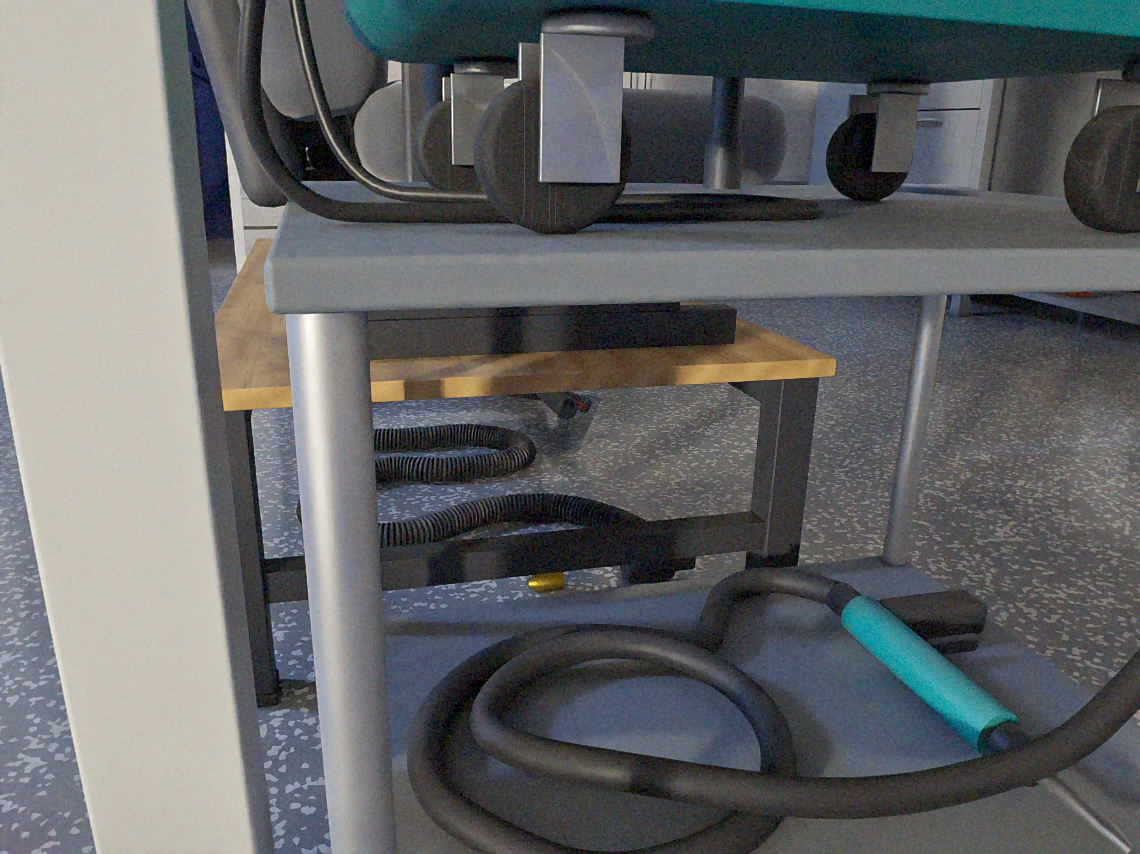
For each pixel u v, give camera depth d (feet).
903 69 1.409
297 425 0.799
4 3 1.059
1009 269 0.914
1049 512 4.074
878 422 5.369
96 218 1.162
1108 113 1.106
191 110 1.344
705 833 1.535
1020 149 8.585
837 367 6.690
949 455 4.814
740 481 4.381
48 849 2.021
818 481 4.402
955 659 2.202
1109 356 7.281
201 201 1.402
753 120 2.513
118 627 1.343
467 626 2.314
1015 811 1.689
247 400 2.254
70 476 1.255
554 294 0.789
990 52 1.126
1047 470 4.615
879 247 0.883
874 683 2.098
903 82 1.589
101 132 1.132
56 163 1.129
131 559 1.316
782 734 1.798
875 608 2.223
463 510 3.697
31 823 2.097
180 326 1.233
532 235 0.918
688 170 2.514
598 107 0.873
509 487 4.246
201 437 1.291
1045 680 2.117
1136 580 3.431
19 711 2.509
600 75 0.864
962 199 1.832
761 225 1.094
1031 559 3.598
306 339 0.760
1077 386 6.307
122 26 1.102
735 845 1.528
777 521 2.864
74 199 1.148
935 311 2.447
